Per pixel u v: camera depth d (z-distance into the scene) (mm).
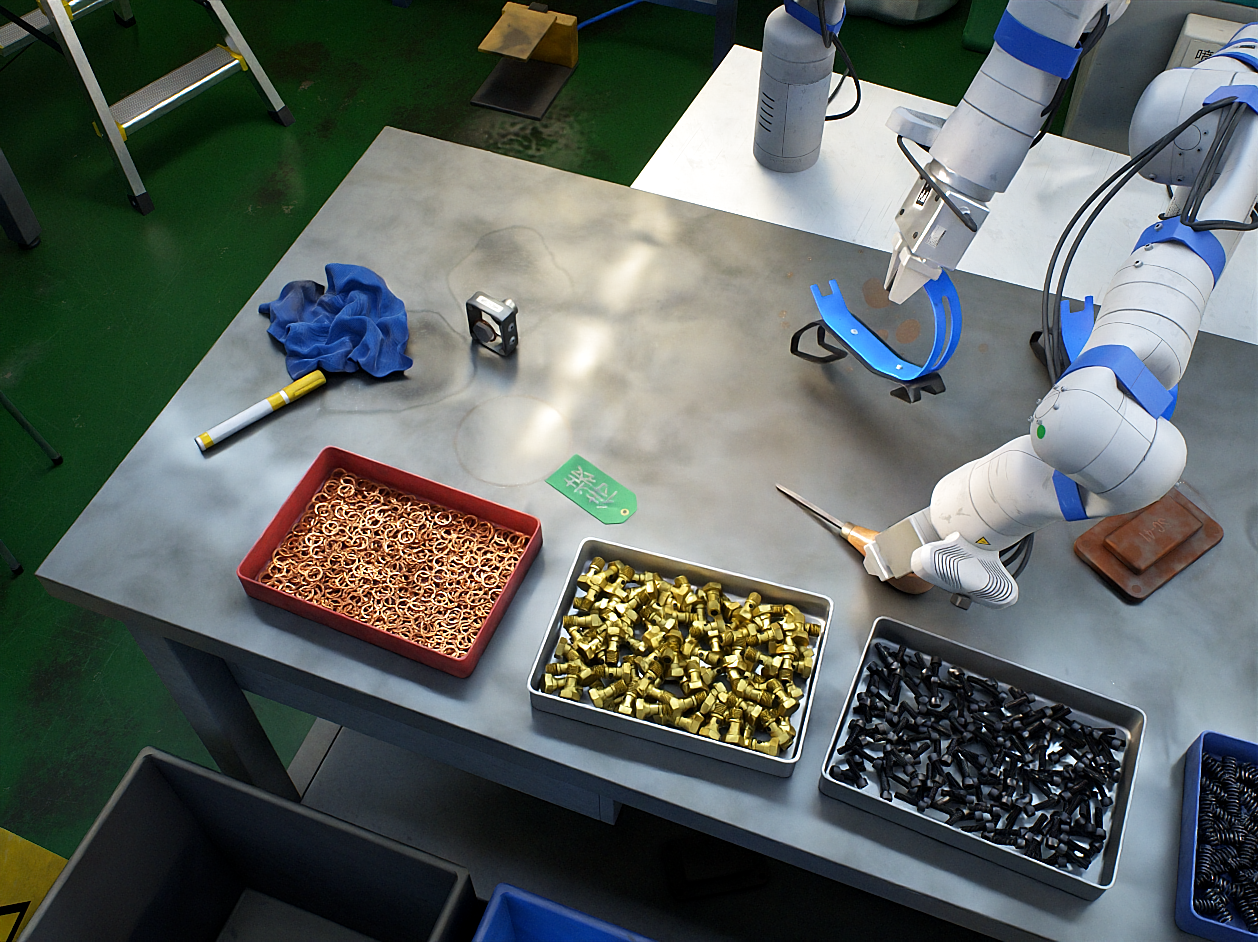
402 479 1170
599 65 2992
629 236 1405
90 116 2865
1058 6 964
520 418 1243
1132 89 2369
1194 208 902
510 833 1645
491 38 2794
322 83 2944
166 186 2719
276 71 2972
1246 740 999
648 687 1033
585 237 1403
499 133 2834
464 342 1305
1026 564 1036
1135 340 864
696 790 1008
